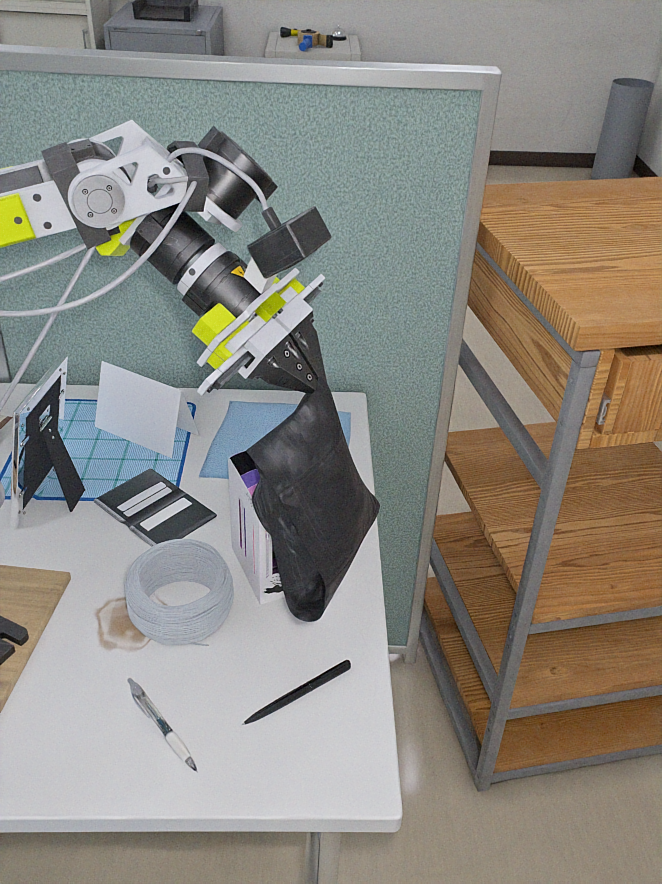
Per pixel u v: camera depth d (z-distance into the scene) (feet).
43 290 4.269
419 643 6.146
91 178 2.231
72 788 2.658
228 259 2.494
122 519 3.665
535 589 4.199
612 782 5.312
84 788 2.659
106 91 3.719
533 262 3.807
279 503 2.776
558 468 3.742
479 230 4.219
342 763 2.761
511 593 5.434
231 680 3.010
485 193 4.523
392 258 4.194
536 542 4.007
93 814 2.592
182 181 2.309
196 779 2.696
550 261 3.823
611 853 4.945
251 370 2.502
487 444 5.523
